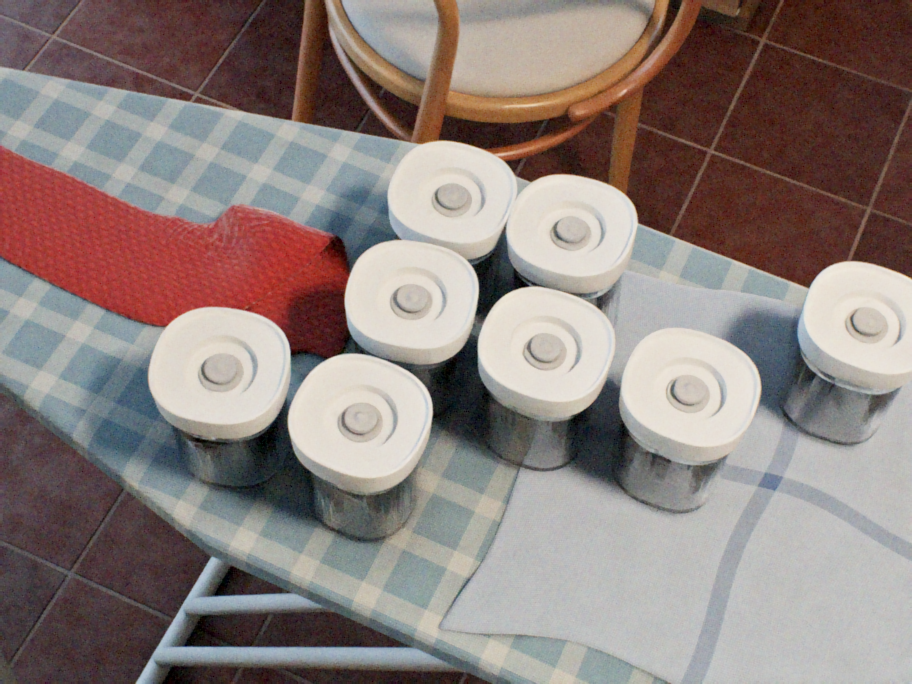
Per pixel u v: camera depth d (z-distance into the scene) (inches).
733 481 39.58
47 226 42.63
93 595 73.83
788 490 39.52
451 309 37.16
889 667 37.09
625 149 79.37
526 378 36.14
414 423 35.41
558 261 37.91
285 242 41.67
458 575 37.81
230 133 44.96
